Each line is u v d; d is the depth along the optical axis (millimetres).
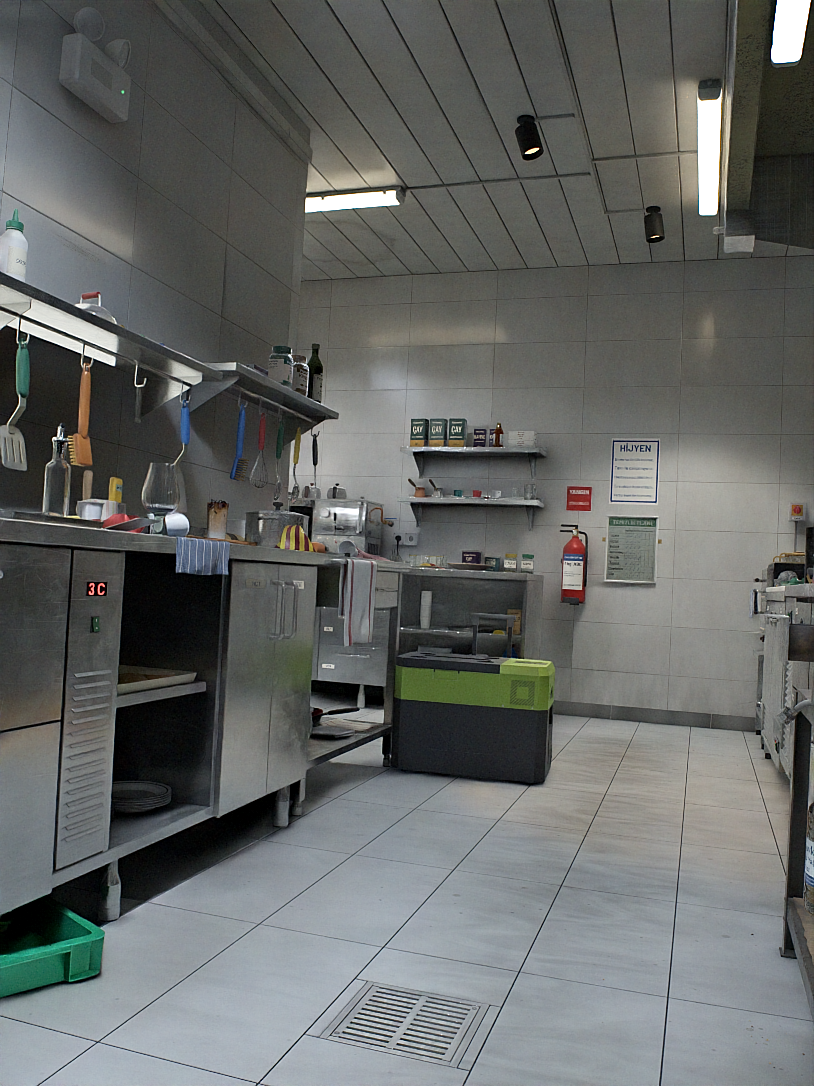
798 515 5369
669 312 5727
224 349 3609
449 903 2289
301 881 2396
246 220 3734
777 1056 1579
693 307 5684
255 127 3771
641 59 3543
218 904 2194
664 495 5679
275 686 2710
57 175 2640
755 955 2035
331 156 4542
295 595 2719
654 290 5764
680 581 5621
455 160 4516
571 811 3302
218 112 3485
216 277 3527
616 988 1838
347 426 6363
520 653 5882
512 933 2109
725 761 4438
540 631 5830
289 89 3925
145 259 3077
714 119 3824
